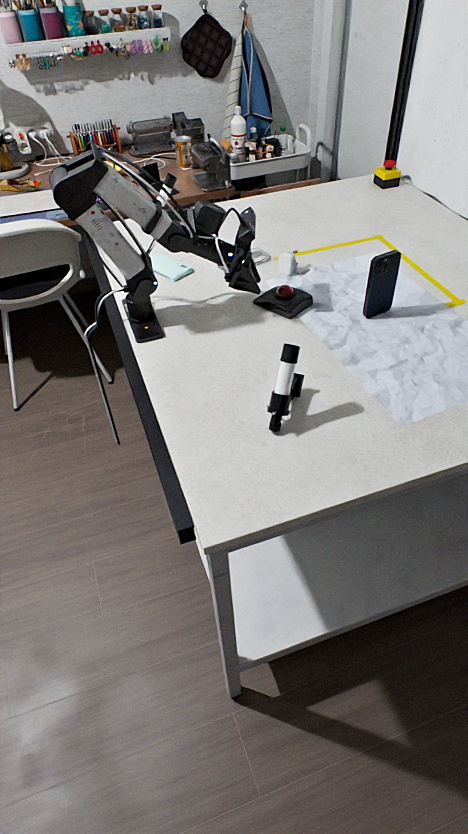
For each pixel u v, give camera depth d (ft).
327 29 7.893
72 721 4.717
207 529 2.916
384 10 6.945
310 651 5.070
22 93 7.613
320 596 4.673
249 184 9.589
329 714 4.675
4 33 6.918
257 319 4.344
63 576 5.742
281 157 8.073
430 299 4.449
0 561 5.906
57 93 7.757
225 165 6.842
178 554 5.879
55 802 4.295
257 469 3.207
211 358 4.000
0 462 6.965
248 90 8.323
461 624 5.197
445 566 4.831
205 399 3.674
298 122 9.236
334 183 6.306
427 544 5.000
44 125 7.829
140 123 7.942
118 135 8.085
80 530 6.157
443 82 5.298
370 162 8.160
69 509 6.378
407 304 4.409
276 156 8.483
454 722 4.591
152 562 5.821
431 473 3.134
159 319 4.401
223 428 3.467
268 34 8.177
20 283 7.258
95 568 5.796
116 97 8.046
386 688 4.808
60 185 3.375
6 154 7.562
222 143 6.384
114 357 8.481
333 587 4.729
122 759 4.492
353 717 4.650
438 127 5.534
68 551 5.963
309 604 4.625
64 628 5.328
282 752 4.482
